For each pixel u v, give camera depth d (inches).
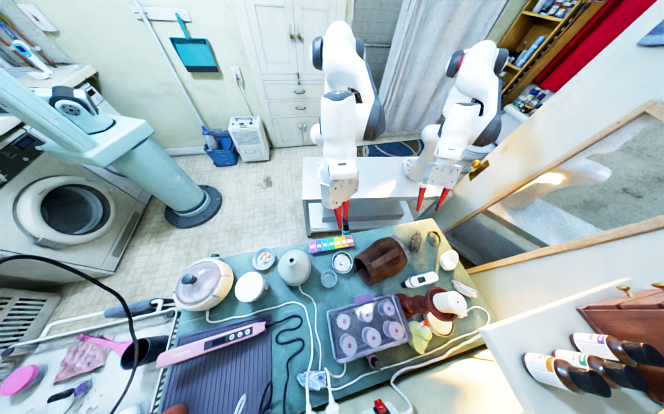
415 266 26.14
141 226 58.58
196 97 62.59
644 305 8.99
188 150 78.34
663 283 9.83
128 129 37.17
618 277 16.99
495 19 62.47
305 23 52.62
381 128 17.25
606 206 19.12
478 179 41.26
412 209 71.41
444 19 60.76
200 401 16.68
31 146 37.00
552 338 10.10
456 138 21.16
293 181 75.61
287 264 20.32
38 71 45.34
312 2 49.17
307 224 52.53
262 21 50.28
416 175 45.43
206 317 20.31
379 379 18.61
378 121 16.58
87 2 41.58
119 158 37.99
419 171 44.31
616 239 17.78
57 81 43.05
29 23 41.88
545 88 66.55
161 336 20.29
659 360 7.66
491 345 9.88
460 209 44.37
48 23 42.12
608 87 22.44
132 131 37.66
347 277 24.49
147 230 57.92
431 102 88.91
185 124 69.38
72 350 19.87
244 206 66.25
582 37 57.71
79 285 47.45
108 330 21.15
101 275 48.09
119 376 18.99
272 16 49.90
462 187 46.47
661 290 10.82
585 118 23.86
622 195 18.24
